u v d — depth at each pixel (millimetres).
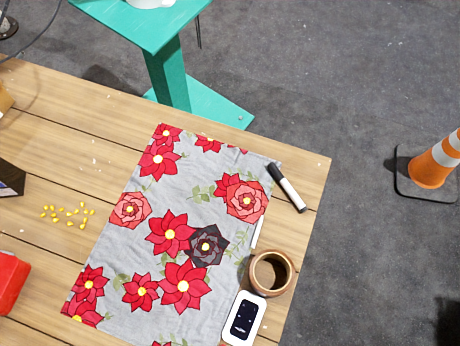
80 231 813
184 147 897
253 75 1954
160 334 728
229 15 2131
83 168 875
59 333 730
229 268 780
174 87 1469
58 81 978
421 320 1466
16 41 2051
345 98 1895
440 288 1516
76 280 770
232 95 1903
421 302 1494
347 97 1898
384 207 1657
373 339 1438
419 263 1557
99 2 1105
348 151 1772
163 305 750
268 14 2133
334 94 1905
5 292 711
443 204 1664
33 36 2066
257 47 2033
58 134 913
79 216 827
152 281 769
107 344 722
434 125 1831
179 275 774
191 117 933
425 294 1506
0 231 815
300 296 1503
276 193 850
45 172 871
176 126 922
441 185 1679
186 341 723
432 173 1591
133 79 1944
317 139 1798
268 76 1952
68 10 2146
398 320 1466
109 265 783
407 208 1656
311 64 1985
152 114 937
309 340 1437
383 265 1553
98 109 943
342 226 1621
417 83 1935
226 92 1911
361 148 1779
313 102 1886
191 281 769
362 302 1493
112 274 775
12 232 812
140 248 797
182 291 761
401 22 2109
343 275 1536
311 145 1785
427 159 1582
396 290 1512
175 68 1396
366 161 1750
